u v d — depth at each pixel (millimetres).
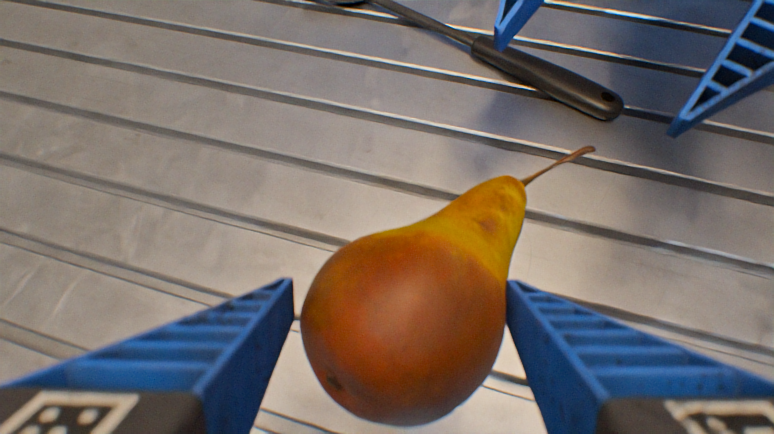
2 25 422
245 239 305
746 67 169
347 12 419
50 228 314
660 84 360
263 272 293
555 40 387
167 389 95
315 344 144
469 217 175
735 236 295
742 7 402
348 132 346
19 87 381
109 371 94
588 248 294
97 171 336
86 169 337
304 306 154
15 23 423
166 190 326
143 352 104
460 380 137
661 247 302
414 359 130
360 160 333
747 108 346
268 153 344
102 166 338
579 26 395
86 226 314
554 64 353
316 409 253
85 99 372
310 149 339
